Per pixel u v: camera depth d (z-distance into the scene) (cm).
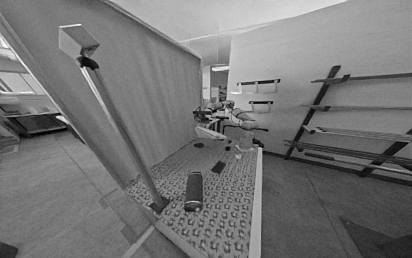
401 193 109.2
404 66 87.2
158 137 65.7
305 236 77.6
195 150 85.6
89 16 31.3
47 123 345.3
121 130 23.2
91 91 35.8
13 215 95.7
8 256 67.6
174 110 72.3
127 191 49.1
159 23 193.3
